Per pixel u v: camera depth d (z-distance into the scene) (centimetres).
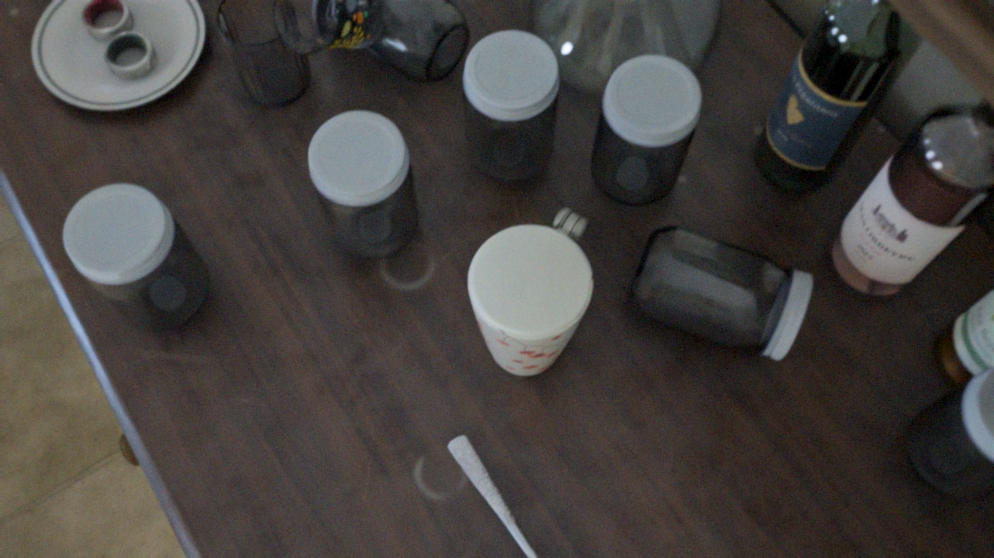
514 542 74.7
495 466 77.0
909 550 74.4
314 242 84.9
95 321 82.0
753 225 85.4
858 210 76.4
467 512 75.6
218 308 82.4
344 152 73.4
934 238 70.6
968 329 74.1
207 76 91.7
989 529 75.0
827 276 83.4
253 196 86.7
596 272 83.6
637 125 74.2
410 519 75.4
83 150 88.6
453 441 77.5
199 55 92.7
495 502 75.1
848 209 86.0
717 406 78.9
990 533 74.9
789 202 86.2
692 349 80.8
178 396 79.4
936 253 73.3
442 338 81.3
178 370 80.3
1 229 191.9
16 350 182.0
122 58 91.7
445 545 74.6
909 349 80.8
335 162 73.0
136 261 69.8
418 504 75.9
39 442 175.1
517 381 79.8
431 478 76.7
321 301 82.7
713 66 92.0
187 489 76.4
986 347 72.2
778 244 84.6
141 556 167.2
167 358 80.7
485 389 79.5
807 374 80.0
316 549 74.6
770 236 84.9
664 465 77.0
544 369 79.4
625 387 79.6
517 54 76.9
